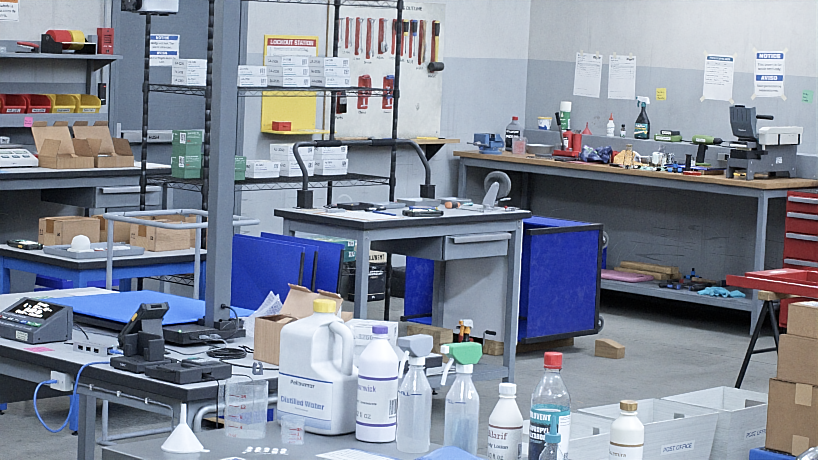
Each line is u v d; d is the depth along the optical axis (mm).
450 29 13431
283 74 9691
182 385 5049
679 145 12988
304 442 4258
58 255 8575
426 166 9645
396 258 13281
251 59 12205
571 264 11100
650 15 13306
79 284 8467
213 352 5455
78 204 10652
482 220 9185
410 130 13228
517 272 9443
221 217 5675
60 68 11209
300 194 9074
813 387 7728
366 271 8725
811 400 7735
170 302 6026
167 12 5847
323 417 4325
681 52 13154
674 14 13178
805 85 12542
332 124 10227
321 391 4323
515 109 13980
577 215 13785
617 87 13511
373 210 9035
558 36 13828
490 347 11019
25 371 5501
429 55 13286
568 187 13827
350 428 4358
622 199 13524
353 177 9907
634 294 13491
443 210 9283
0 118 10722
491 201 9414
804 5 12522
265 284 8572
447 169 13547
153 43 11857
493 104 13812
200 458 4065
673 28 13188
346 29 12722
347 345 4337
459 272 9706
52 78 11177
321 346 4351
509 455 4046
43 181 10315
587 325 11255
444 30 13391
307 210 9000
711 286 12713
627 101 13461
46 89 11148
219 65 5629
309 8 12503
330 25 12620
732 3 12875
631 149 12688
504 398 4055
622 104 13490
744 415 8220
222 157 5656
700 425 8042
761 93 12758
